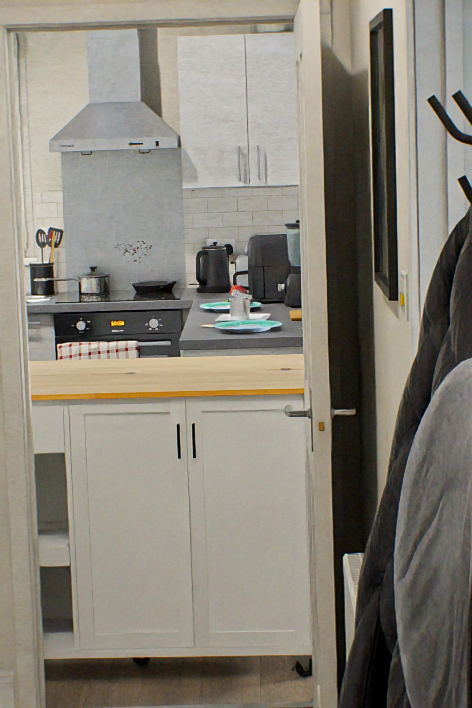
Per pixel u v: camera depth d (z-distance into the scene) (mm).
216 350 6446
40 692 5017
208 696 5129
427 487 890
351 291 4803
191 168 8113
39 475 5573
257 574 5224
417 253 2843
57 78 8393
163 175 8436
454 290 1568
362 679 1719
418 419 1660
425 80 2798
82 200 8457
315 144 3908
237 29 8350
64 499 5579
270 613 5238
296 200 8448
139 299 7964
